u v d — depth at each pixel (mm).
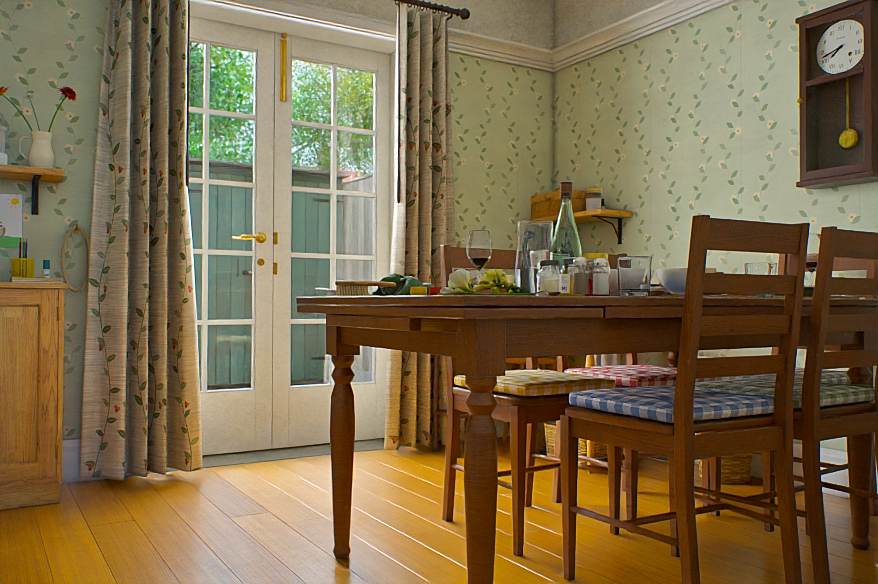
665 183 3710
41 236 3077
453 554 2235
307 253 3905
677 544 1732
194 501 2817
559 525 2530
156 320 3197
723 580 2034
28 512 2662
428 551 2261
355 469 3364
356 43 3986
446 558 2200
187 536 2397
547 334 1676
